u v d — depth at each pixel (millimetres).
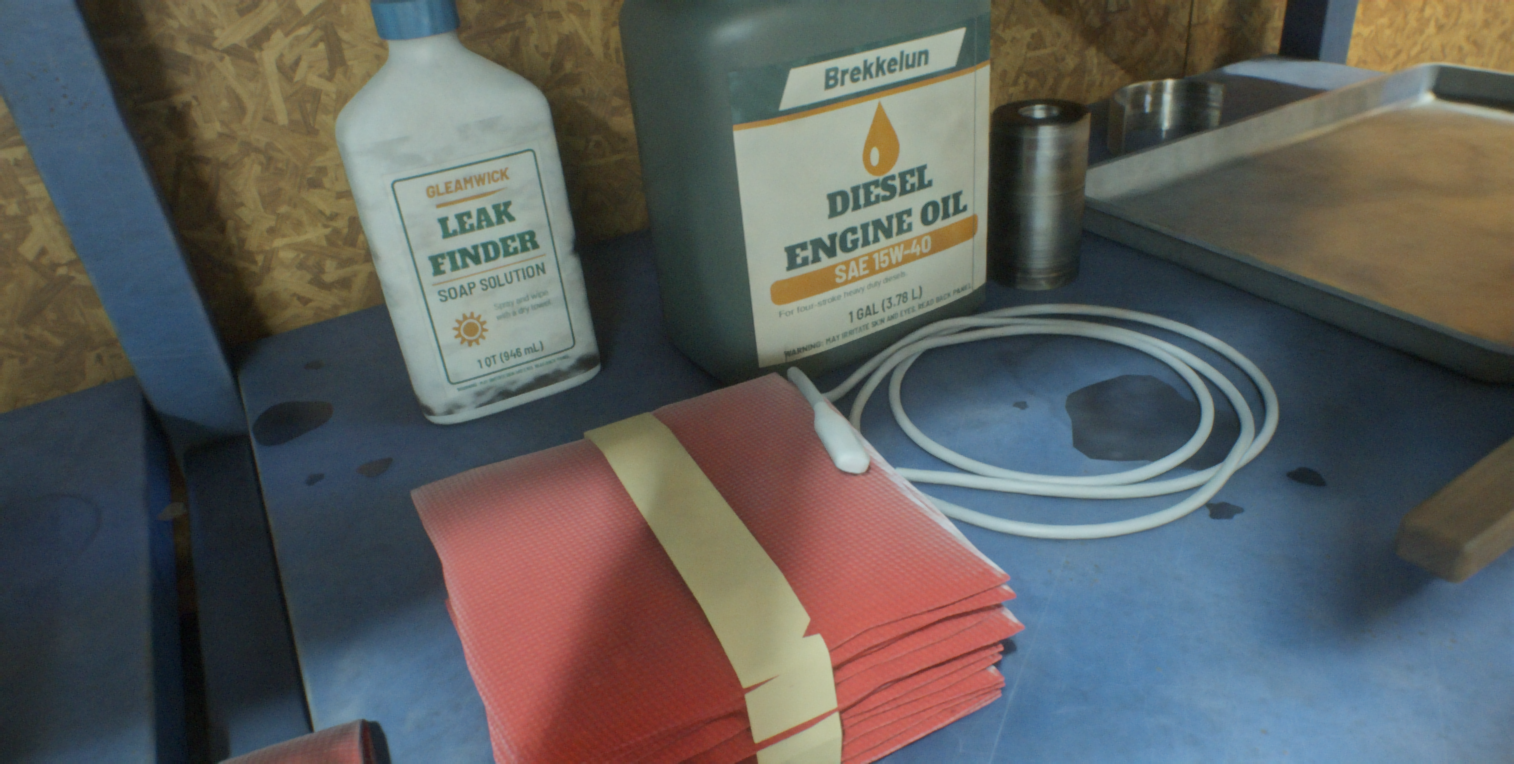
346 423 570
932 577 319
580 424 544
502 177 506
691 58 466
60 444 580
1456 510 332
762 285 519
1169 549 415
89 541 493
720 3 457
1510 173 720
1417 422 474
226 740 424
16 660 422
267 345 670
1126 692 353
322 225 697
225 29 620
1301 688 347
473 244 514
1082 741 337
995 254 638
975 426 507
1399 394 496
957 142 543
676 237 543
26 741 382
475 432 548
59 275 631
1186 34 1033
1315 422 482
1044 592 400
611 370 594
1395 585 385
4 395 643
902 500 356
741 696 296
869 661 315
